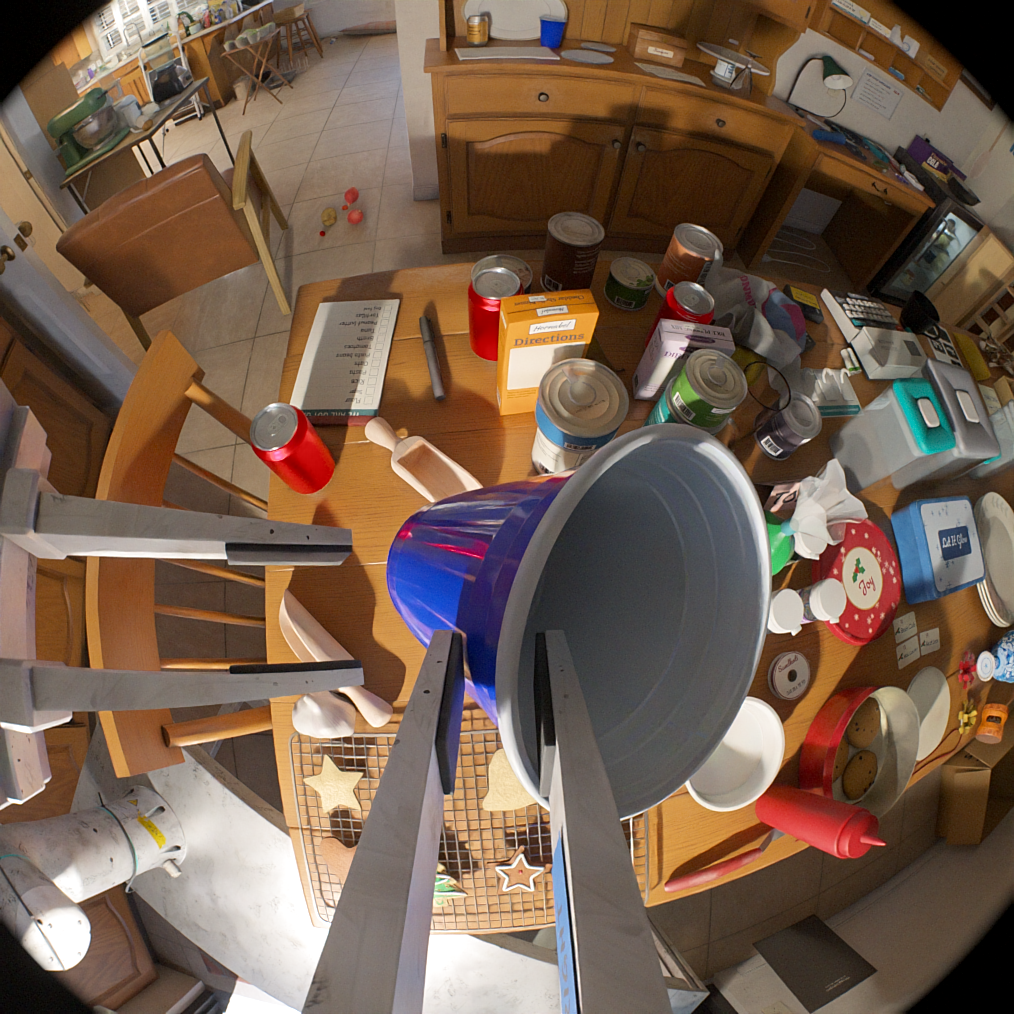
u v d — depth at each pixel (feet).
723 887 3.169
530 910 1.263
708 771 1.366
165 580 3.983
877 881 2.947
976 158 2.792
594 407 1.374
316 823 1.346
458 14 2.894
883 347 1.892
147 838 1.385
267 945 1.447
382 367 1.888
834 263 5.903
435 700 0.256
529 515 0.305
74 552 0.279
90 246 2.662
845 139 3.171
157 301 4.003
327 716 1.338
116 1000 1.189
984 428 1.347
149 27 5.908
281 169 6.211
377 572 1.647
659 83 2.950
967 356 2.218
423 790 0.194
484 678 0.299
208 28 4.984
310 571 1.639
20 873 0.508
